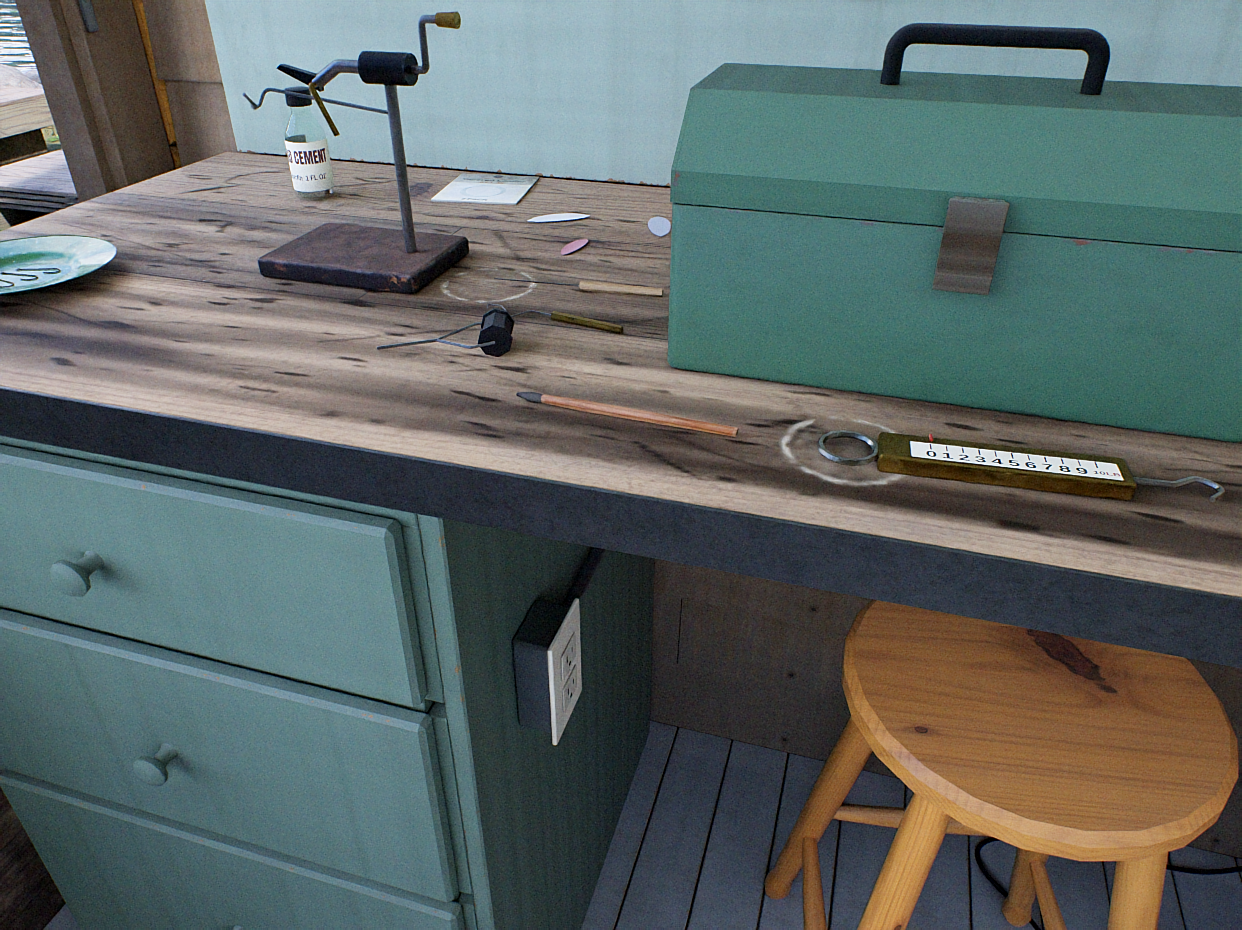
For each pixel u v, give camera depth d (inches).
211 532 24.53
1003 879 50.00
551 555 32.30
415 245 30.46
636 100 38.38
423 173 42.12
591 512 19.80
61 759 33.99
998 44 21.60
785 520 18.49
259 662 27.00
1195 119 19.46
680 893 49.26
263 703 28.06
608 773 48.08
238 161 44.02
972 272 20.49
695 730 58.91
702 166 21.52
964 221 19.98
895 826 42.71
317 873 33.01
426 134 41.97
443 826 29.18
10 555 27.95
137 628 27.97
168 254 32.42
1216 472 20.08
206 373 24.25
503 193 38.82
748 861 50.92
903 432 21.60
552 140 40.36
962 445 20.17
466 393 23.26
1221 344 20.06
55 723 32.68
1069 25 32.55
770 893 48.39
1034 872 42.41
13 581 28.66
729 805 54.07
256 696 27.98
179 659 28.79
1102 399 21.46
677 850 51.49
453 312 27.88
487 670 27.82
